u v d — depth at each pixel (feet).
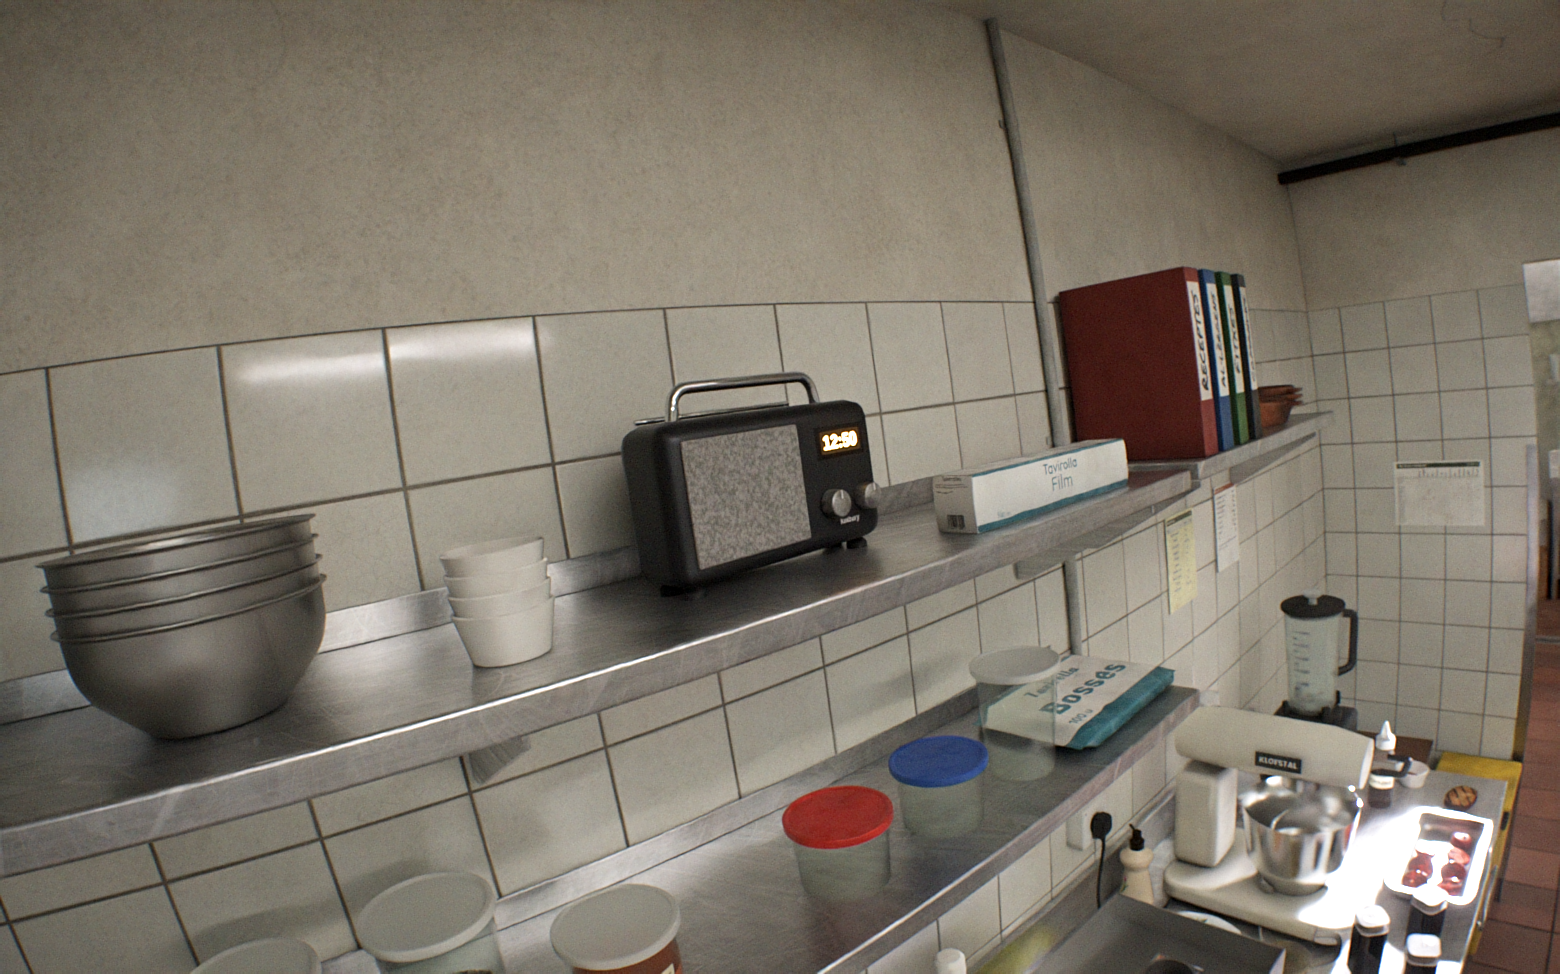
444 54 2.227
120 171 1.642
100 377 1.635
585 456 2.558
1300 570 7.084
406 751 1.343
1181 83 5.037
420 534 2.211
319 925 1.930
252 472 1.905
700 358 2.837
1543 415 14.600
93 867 1.541
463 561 1.644
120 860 1.593
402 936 1.552
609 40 2.596
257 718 1.429
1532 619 5.904
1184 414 3.704
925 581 2.214
